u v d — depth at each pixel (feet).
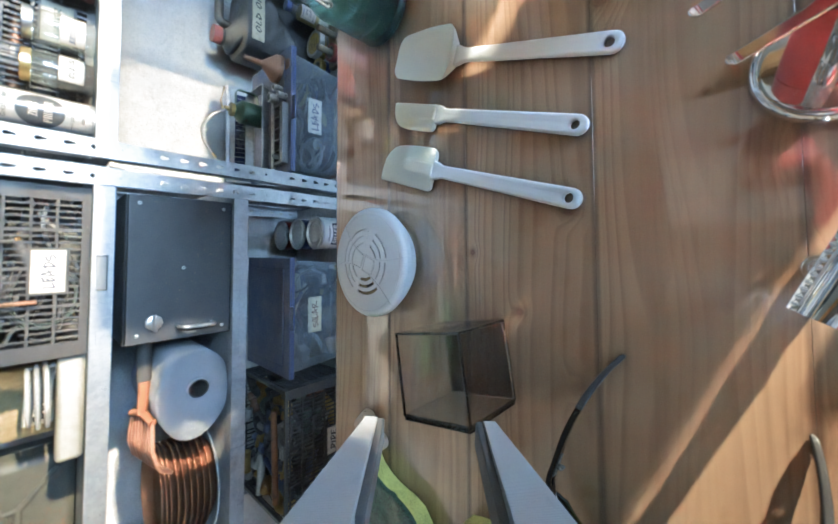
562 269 1.007
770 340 0.720
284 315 3.456
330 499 0.222
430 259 1.344
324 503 0.218
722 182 0.777
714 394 0.777
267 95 3.513
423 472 1.339
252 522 4.209
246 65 4.127
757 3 0.747
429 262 1.347
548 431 1.022
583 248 0.970
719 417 0.770
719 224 0.779
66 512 2.486
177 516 2.719
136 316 2.472
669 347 0.834
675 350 0.826
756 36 0.747
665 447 0.834
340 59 1.787
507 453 0.276
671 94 0.845
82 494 2.263
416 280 1.390
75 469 2.552
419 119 1.345
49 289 2.197
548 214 1.039
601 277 0.938
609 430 0.915
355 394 1.631
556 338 1.014
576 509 0.964
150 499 3.096
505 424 1.114
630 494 0.879
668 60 0.850
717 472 0.770
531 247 1.072
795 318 0.697
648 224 0.869
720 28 0.787
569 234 0.997
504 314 1.127
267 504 3.594
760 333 0.730
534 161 1.073
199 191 2.753
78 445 2.259
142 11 3.578
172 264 2.639
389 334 1.488
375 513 1.386
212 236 2.846
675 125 0.838
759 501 0.725
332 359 4.057
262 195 3.118
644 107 0.882
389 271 1.327
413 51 1.375
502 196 1.144
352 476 0.243
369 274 1.395
